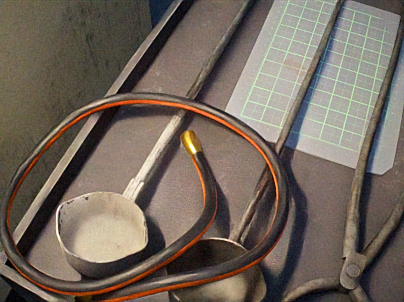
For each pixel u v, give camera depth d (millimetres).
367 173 591
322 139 615
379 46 701
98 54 858
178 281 447
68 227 530
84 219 548
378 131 620
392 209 564
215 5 754
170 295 466
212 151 613
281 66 681
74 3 730
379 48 698
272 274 527
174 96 607
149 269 463
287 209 519
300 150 608
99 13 809
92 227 552
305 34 714
